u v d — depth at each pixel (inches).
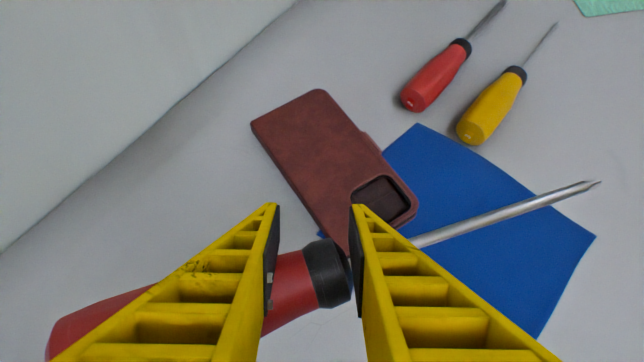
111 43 13.83
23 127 13.02
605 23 19.11
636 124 16.59
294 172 15.15
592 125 16.61
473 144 15.82
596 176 15.58
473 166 15.83
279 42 19.00
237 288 3.86
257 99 17.55
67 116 14.02
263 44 18.96
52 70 12.76
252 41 19.06
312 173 15.11
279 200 15.41
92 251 14.67
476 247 14.41
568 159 15.94
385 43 18.84
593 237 14.47
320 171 15.14
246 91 17.76
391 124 16.84
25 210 14.74
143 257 14.53
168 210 15.32
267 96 17.61
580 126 16.60
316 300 5.82
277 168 16.02
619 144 16.19
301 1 20.19
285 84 17.88
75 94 13.81
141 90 15.89
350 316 13.49
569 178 15.57
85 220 15.21
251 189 15.64
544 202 6.45
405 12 19.70
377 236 5.13
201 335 3.54
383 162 15.24
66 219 15.24
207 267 4.54
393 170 15.08
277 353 13.03
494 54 18.40
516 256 14.24
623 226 14.67
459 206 15.12
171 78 16.76
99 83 14.29
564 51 18.40
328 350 13.04
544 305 13.47
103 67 14.08
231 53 18.78
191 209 15.32
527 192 15.29
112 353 2.97
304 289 5.74
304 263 5.86
